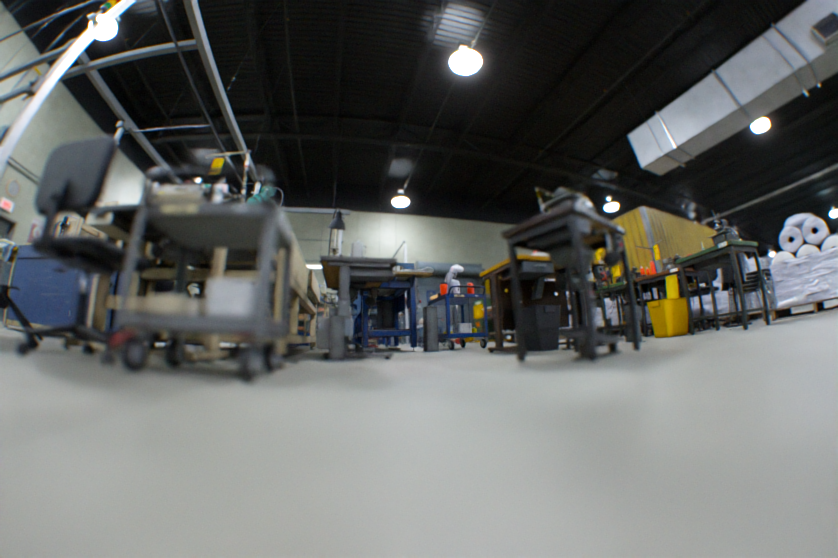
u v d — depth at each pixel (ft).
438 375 3.283
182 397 1.558
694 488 0.399
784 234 5.112
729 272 6.840
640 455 0.672
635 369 2.356
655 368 2.215
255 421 1.264
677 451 0.616
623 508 0.433
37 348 2.309
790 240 5.105
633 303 4.458
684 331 6.714
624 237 17.286
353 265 6.578
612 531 0.365
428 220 39.306
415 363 5.081
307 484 0.682
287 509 0.537
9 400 0.578
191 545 0.322
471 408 1.619
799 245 4.560
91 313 3.748
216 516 0.448
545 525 0.446
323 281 34.402
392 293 14.621
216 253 4.610
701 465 0.483
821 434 0.270
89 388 1.259
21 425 0.457
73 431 0.620
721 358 1.961
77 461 0.449
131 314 2.271
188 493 0.513
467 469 0.793
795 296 4.676
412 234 38.301
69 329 2.328
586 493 0.542
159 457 0.671
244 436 1.029
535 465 0.766
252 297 2.710
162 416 1.099
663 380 1.659
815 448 0.244
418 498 0.626
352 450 0.978
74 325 2.444
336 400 1.902
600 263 7.008
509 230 4.950
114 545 0.228
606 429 0.975
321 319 14.141
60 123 10.774
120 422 0.874
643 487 0.491
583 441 0.898
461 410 1.584
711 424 0.714
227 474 0.670
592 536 0.369
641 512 0.394
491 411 1.514
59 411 0.737
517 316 4.708
